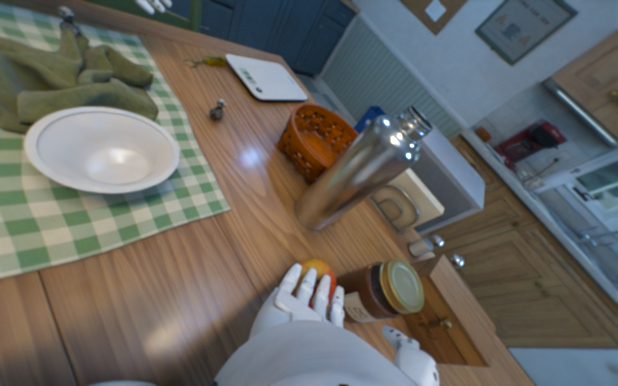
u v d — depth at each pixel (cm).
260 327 10.9
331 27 220.7
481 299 172.0
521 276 150.1
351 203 32.4
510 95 167.5
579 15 136.4
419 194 49.2
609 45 115.4
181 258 26.1
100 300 20.5
